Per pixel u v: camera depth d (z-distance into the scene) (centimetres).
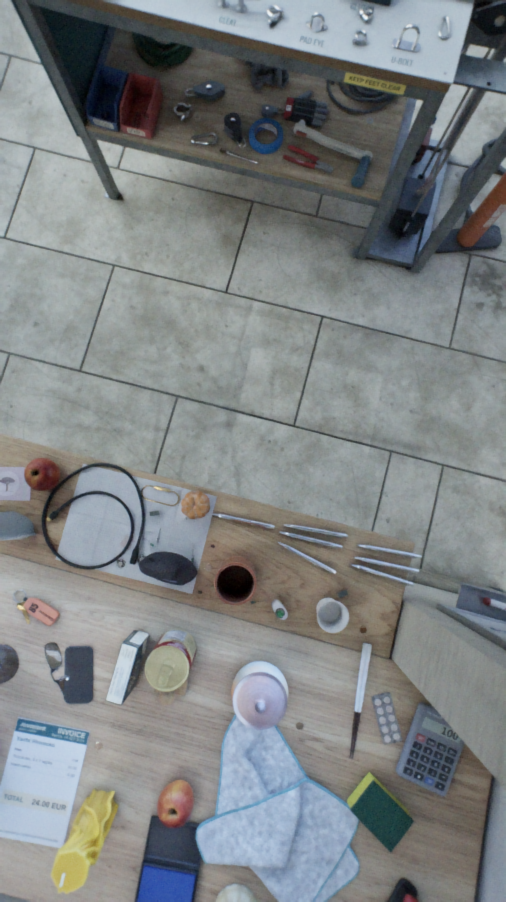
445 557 183.1
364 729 91.3
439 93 117.6
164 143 161.7
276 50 117.1
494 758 55.2
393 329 194.5
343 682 92.4
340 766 90.5
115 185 197.1
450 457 187.9
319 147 161.2
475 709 61.1
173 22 117.5
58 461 98.1
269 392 191.5
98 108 163.0
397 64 114.6
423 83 115.7
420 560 183.0
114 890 88.3
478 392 191.1
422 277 197.3
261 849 85.4
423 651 80.1
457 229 197.4
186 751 91.0
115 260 199.1
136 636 89.9
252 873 88.4
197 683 92.5
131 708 92.0
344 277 197.5
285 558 95.4
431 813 89.4
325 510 185.6
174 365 193.2
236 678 86.9
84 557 95.6
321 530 95.2
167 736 91.4
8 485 97.5
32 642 93.7
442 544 183.7
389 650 93.1
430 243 175.8
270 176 163.0
